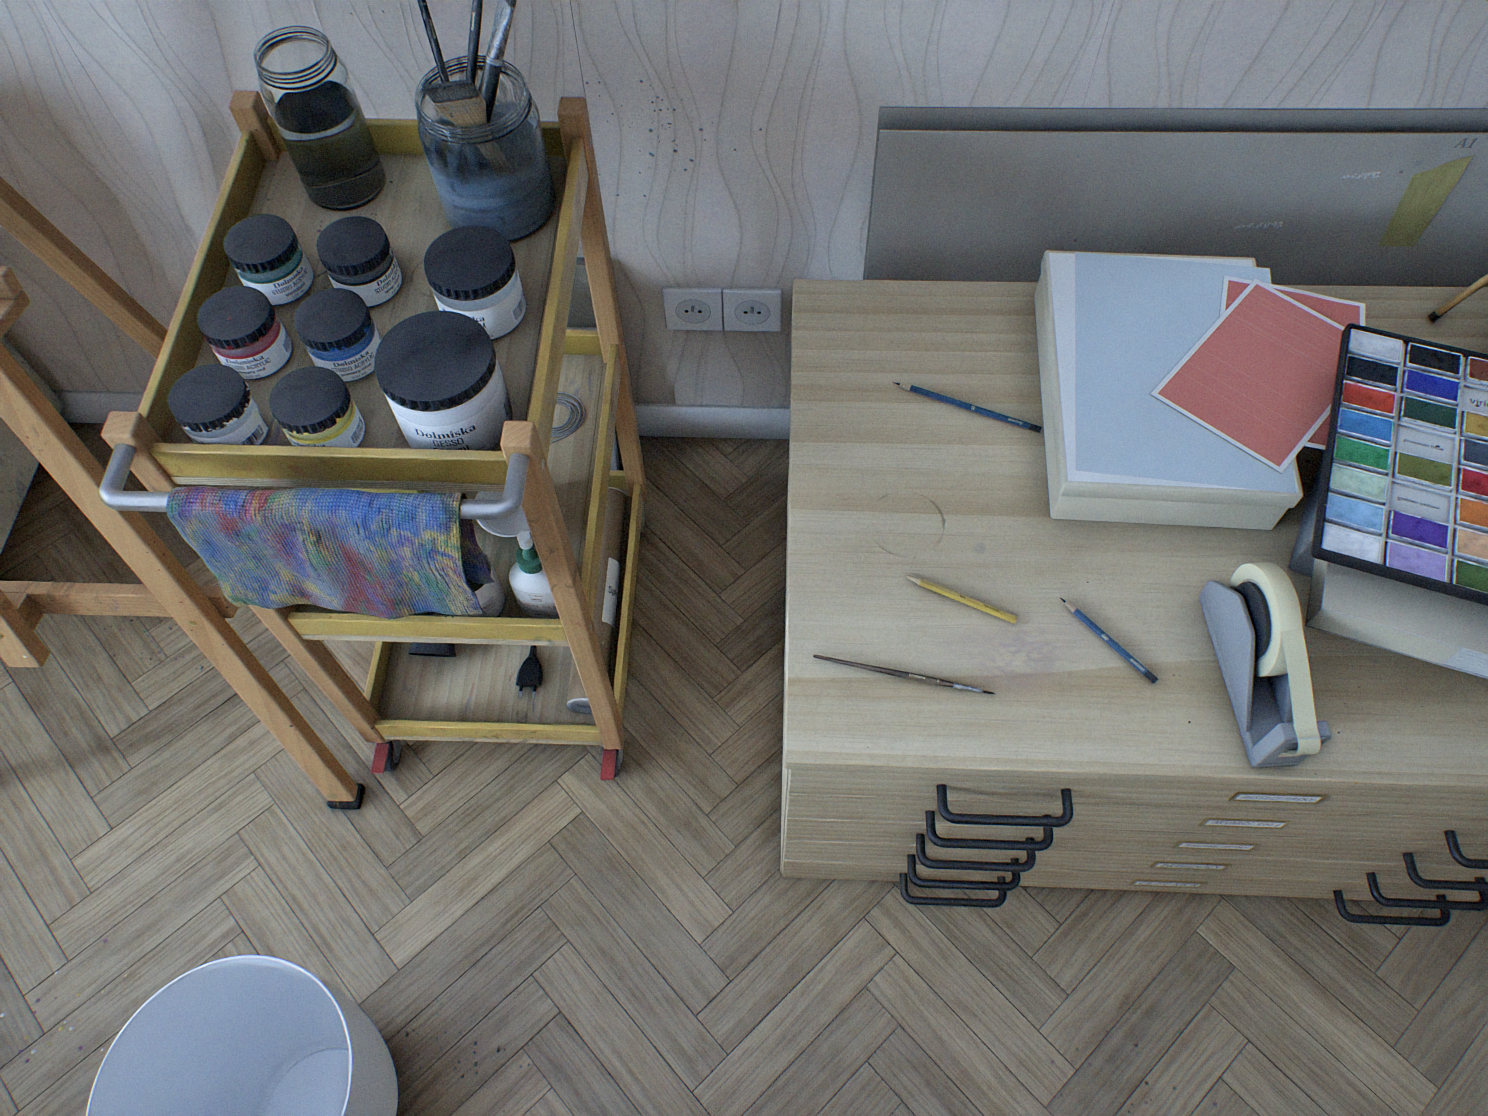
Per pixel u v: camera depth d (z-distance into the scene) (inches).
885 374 50.49
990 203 54.16
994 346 51.19
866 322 52.02
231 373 37.79
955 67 49.70
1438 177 52.18
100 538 70.35
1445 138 50.72
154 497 35.58
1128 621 44.21
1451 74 49.31
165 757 63.17
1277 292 48.78
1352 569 40.27
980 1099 54.01
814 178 55.30
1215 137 51.01
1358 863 50.49
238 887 59.54
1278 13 47.06
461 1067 55.05
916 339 51.46
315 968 57.45
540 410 37.93
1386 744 41.58
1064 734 41.94
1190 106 51.05
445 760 62.79
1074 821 46.94
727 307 62.98
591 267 50.81
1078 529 46.32
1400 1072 54.40
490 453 37.04
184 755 63.21
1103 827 47.49
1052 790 43.63
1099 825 47.27
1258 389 46.21
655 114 52.41
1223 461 44.55
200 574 68.96
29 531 70.68
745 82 50.74
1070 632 44.01
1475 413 42.29
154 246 61.18
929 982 56.63
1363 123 51.33
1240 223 54.57
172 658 66.18
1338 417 42.31
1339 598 39.70
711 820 60.90
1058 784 42.99
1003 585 45.09
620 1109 54.03
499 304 39.90
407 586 39.38
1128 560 45.57
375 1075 46.66
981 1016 55.82
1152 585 44.98
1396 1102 53.77
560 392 55.63
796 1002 56.25
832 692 42.91
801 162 54.49
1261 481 44.06
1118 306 48.61
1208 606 43.66
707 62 49.93
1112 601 44.66
